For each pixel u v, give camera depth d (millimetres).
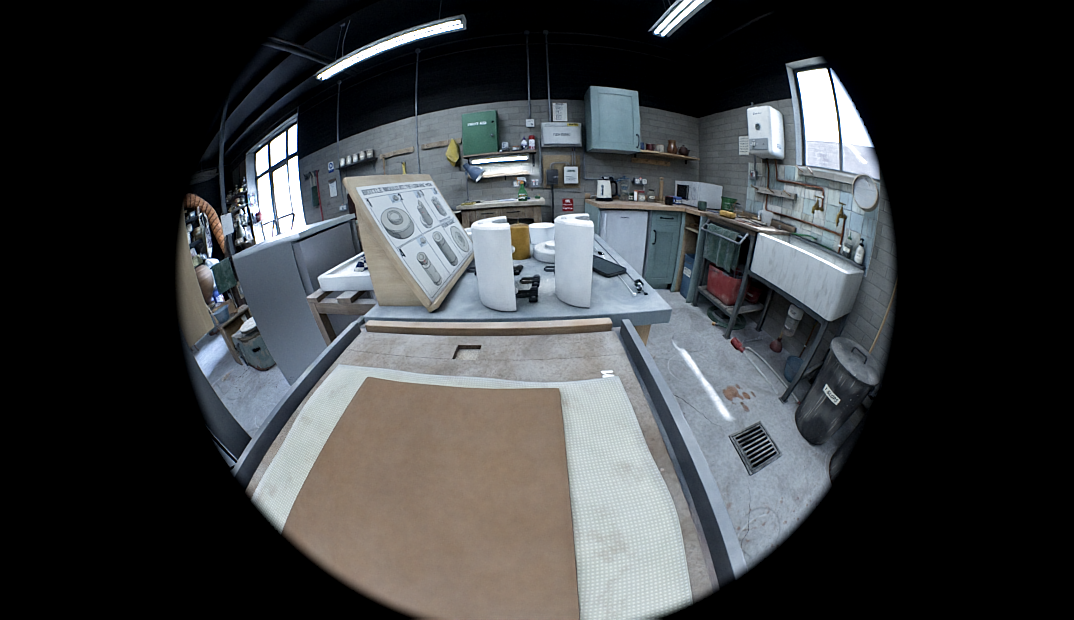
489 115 2063
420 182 682
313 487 106
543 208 2596
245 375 958
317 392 232
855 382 330
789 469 463
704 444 812
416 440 194
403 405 235
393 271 475
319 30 744
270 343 780
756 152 1239
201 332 94
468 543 104
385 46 1147
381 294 496
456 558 90
